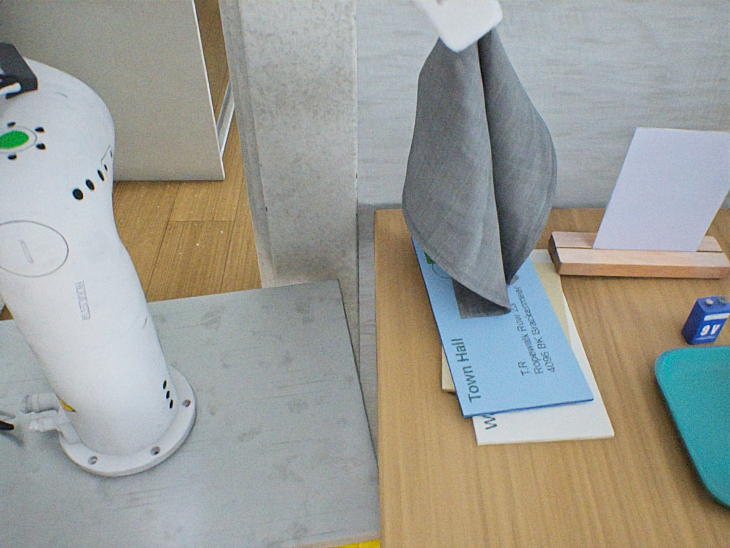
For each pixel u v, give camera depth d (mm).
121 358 545
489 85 511
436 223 549
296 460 629
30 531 581
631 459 537
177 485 611
